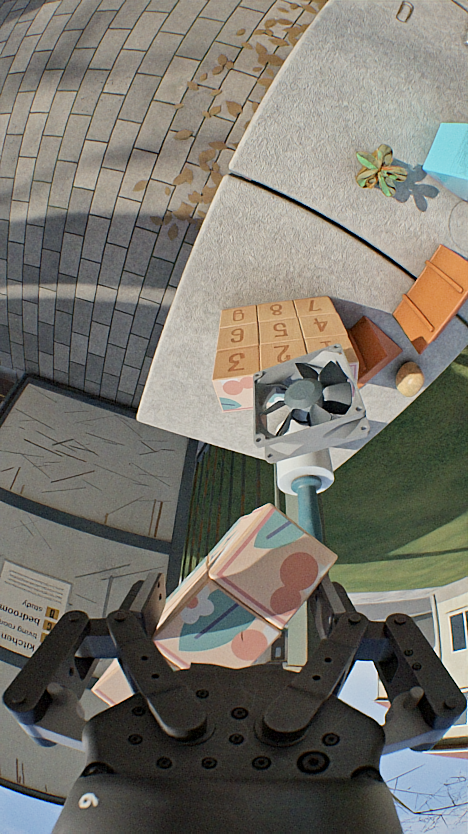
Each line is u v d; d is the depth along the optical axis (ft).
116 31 1.171
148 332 4.425
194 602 0.393
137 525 4.297
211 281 1.132
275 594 0.403
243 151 0.754
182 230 3.283
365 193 0.810
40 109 1.859
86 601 3.274
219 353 1.012
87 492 4.282
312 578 0.414
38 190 2.731
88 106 1.980
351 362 0.839
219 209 0.918
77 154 2.452
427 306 0.939
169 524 4.518
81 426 4.940
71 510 3.995
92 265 3.619
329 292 1.124
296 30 1.217
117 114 2.124
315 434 0.667
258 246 1.014
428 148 0.616
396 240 0.919
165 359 1.431
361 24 0.280
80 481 4.339
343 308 1.169
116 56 1.488
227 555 0.423
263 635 0.378
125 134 2.335
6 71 1.189
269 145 0.731
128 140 2.398
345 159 0.731
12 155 2.264
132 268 3.669
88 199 2.924
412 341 0.999
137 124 2.252
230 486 3.679
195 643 0.367
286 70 0.506
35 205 2.883
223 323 1.139
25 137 2.116
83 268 3.645
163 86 1.896
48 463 4.270
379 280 1.054
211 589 0.403
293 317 1.069
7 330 4.392
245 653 0.365
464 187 0.552
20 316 4.194
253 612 0.394
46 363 4.939
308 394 0.730
